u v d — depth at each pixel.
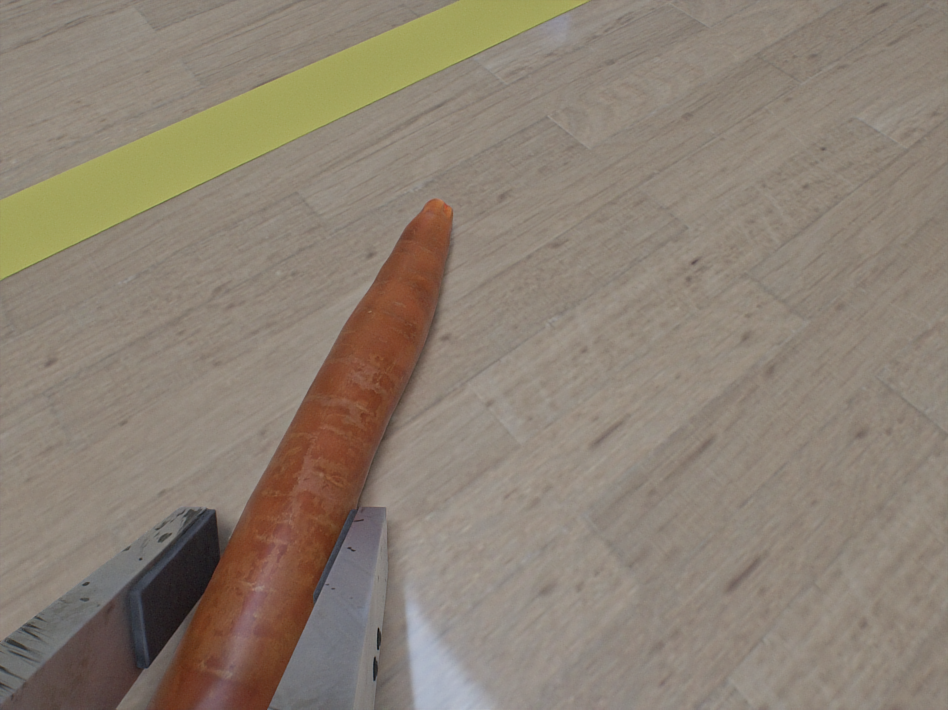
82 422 0.160
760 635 0.136
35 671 0.082
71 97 0.226
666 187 0.206
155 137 0.215
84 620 0.093
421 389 0.166
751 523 0.148
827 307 0.181
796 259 0.191
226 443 0.157
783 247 0.193
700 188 0.206
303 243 0.191
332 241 0.192
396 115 0.223
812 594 0.140
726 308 0.181
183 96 0.227
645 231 0.196
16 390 0.164
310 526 0.124
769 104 0.229
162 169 0.207
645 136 0.219
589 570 0.142
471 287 0.184
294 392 0.165
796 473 0.155
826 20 0.257
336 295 0.181
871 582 0.142
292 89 0.229
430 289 0.165
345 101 0.226
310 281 0.184
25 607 0.137
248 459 0.155
